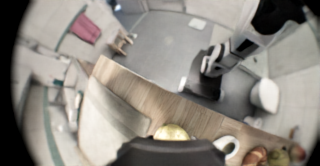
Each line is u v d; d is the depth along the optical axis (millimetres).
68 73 392
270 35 135
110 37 968
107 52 1220
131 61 1285
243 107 851
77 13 417
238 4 664
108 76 221
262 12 95
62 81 367
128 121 167
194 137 110
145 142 63
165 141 70
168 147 56
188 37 1238
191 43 1202
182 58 1160
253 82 898
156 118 171
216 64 507
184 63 1137
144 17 1567
